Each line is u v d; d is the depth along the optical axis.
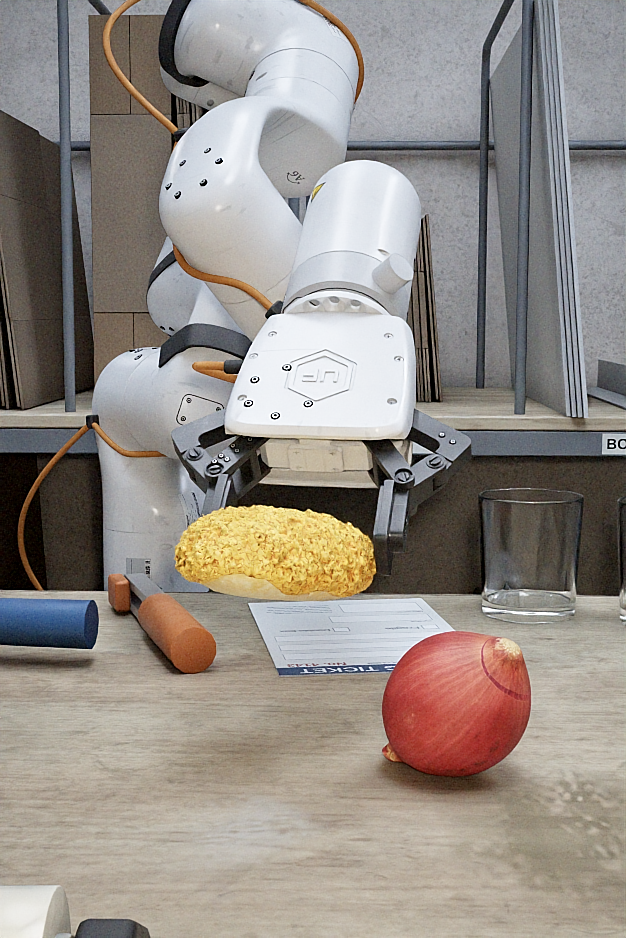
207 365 0.803
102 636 0.968
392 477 0.709
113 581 1.036
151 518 1.181
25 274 1.847
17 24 2.293
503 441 1.699
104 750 0.718
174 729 0.755
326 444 0.736
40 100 2.307
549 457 2.349
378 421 0.719
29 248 1.885
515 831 0.608
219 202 0.845
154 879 0.556
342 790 0.659
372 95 2.287
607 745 0.728
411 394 0.744
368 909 0.529
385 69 2.281
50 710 0.790
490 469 2.355
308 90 0.993
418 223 0.870
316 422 0.723
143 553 1.185
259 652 0.924
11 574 2.128
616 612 1.049
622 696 0.821
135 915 0.523
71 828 0.610
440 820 0.621
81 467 2.379
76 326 2.150
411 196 0.867
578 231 2.302
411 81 2.282
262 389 0.746
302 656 0.909
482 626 1.002
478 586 2.380
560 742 0.733
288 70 1.009
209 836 0.602
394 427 0.717
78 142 2.289
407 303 0.820
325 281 0.788
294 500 2.373
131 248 1.799
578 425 1.692
